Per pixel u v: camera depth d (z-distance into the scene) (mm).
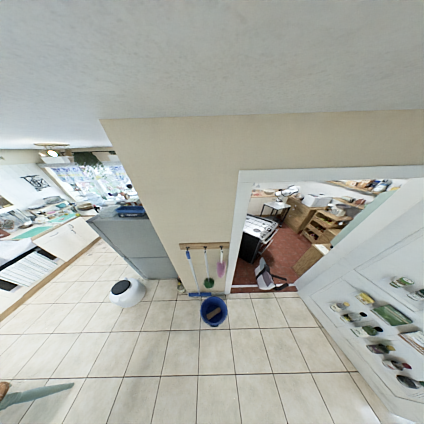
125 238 1221
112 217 1103
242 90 248
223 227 798
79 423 912
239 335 1320
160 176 560
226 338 1302
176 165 528
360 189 1733
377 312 856
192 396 999
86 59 155
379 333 906
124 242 1265
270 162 526
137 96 261
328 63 176
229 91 251
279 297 1647
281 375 1080
